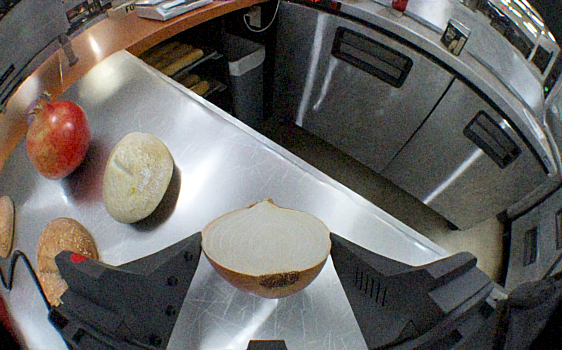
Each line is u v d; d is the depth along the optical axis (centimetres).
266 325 10.8
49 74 34.6
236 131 21.0
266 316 11.2
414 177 88.5
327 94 92.7
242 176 18.0
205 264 13.3
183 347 8.8
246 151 19.6
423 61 53.6
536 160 30.2
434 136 67.9
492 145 50.4
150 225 14.5
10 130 20.3
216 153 19.2
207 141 20.0
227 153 19.3
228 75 84.9
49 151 11.1
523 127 32.2
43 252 8.1
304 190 17.5
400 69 61.7
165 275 6.7
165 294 6.3
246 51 102.6
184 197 16.4
